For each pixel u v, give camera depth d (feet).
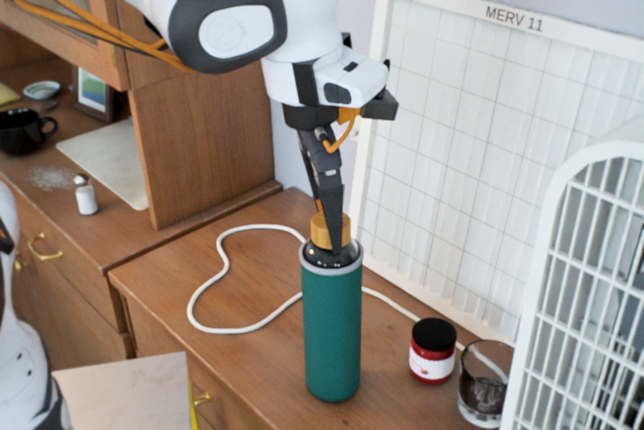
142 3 2.355
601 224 2.126
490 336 3.530
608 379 2.436
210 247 4.298
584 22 2.821
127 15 3.758
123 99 6.291
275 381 3.363
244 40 2.114
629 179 2.046
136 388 3.163
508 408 2.296
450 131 3.409
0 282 2.027
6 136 5.214
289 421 3.157
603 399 2.425
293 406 3.231
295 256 4.207
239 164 4.760
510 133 3.174
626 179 2.054
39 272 5.735
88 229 4.541
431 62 3.425
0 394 2.244
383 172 3.821
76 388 3.167
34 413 2.388
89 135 5.664
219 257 4.210
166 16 2.093
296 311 3.788
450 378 3.362
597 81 2.831
